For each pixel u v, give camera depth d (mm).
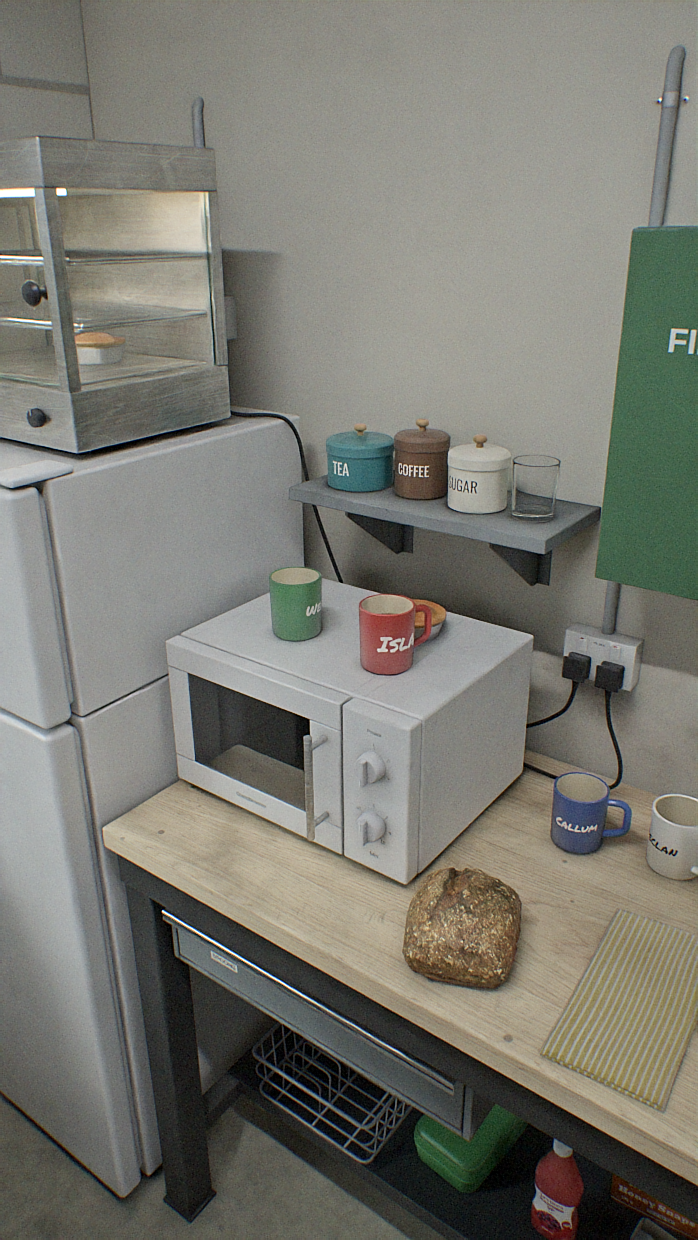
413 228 1448
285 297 1643
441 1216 1558
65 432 1313
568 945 1189
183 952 1483
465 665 1335
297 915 1243
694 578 1207
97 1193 1808
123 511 1348
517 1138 1680
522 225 1341
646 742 1500
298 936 1207
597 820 1334
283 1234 1733
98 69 1731
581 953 1176
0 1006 1800
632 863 1339
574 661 1454
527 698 1471
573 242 1305
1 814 1510
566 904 1260
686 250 1082
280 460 1606
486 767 1403
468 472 1356
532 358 1399
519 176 1320
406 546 1662
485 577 1583
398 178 1435
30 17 1632
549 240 1324
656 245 1100
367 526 1558
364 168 1465
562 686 1562
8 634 1301
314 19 1432
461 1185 1579
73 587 1307
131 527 1367
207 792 1511
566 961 1164
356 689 1270
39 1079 1803
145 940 1497
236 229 1659
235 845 1383
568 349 1361
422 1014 1104
